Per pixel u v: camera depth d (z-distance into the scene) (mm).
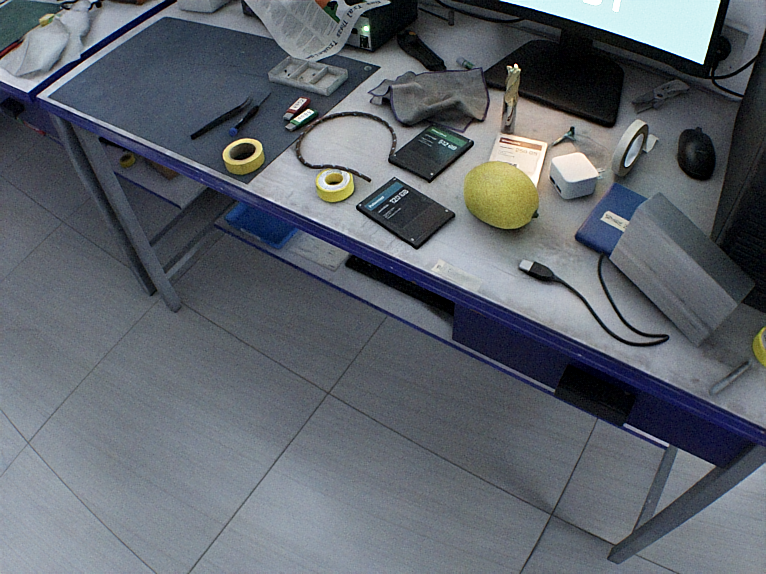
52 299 1618
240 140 776
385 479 1238
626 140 661
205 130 822
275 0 970
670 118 798
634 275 585
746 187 481
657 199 541
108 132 869
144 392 1403
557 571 1074
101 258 1715
